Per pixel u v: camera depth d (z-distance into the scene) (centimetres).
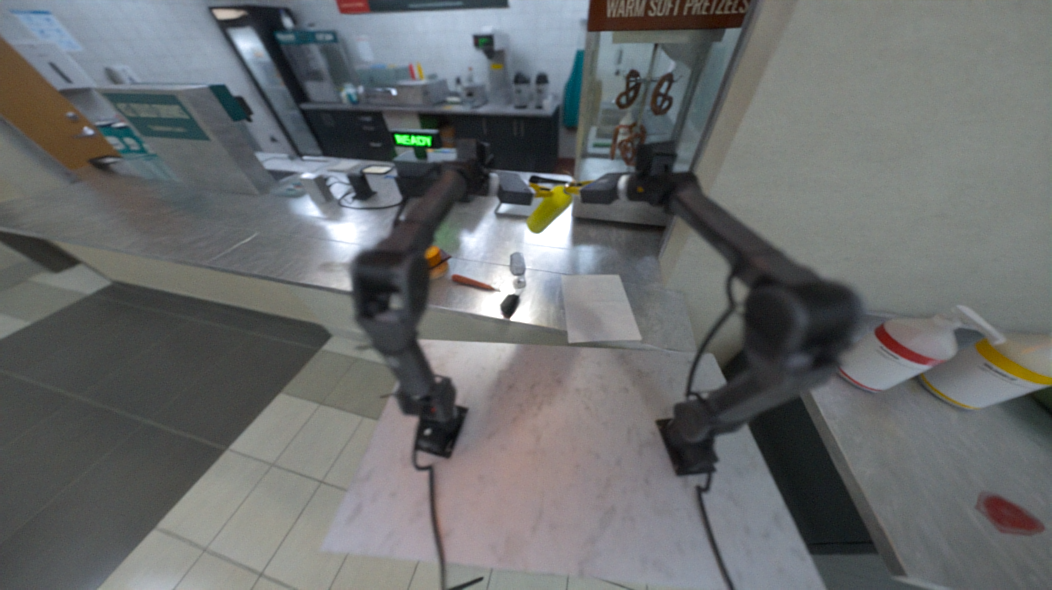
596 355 69.8
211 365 176.4
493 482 50.5
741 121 57.1
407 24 349.8
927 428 63.5
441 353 71.1
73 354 184.6
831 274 75.1
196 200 149.8
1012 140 49.5
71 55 251.4
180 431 146.9
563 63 339.4
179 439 144.0
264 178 153.0
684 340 76.8
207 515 120.8
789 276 29.0
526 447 54.6
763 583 40.7
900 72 47.1
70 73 245.6
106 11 265.3
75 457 138.6
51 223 133.6
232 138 137.4
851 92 50.2
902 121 51.2
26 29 230.6
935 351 57.6
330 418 150.5
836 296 27.2
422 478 51.1
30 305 220.0
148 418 152.3
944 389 67.0
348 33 372.3
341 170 175.7
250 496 125.5
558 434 56.3
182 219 134.2
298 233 122.6
